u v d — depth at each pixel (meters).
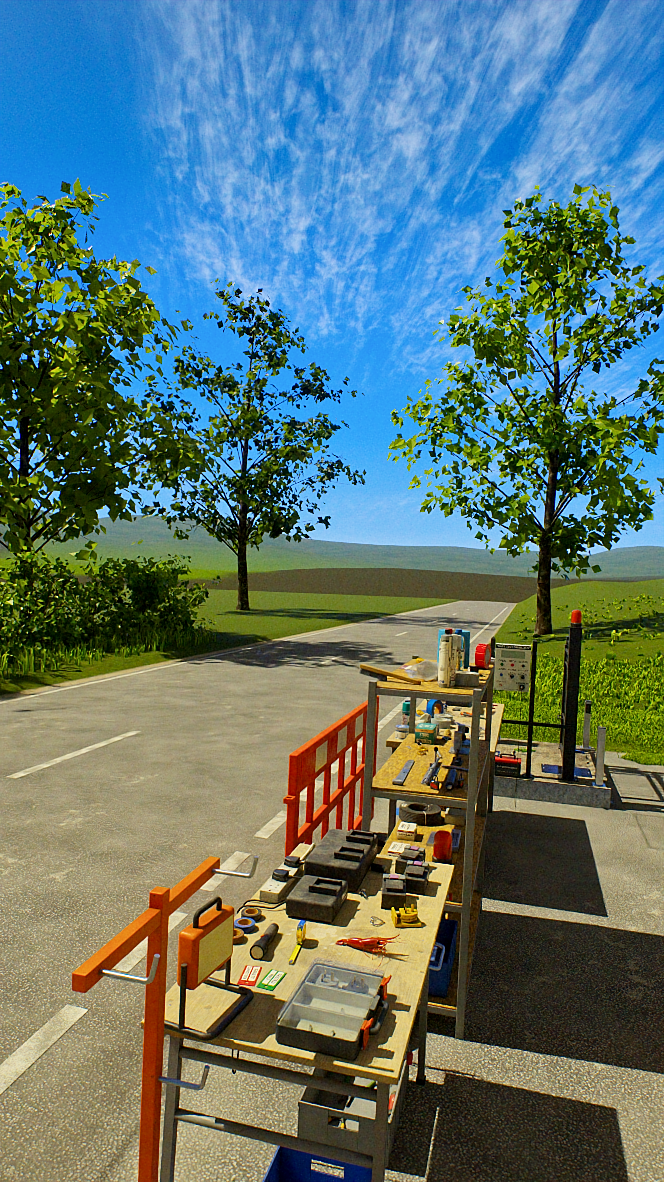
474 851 3.521
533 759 7.037
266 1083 2.629
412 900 2.371
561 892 4.400
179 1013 1.632
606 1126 2.496
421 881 2.411
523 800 6.257
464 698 2.913
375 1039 1.645
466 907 2.919
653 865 4.905
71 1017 2.927
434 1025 3.020
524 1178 2.261
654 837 5.468
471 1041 2.926
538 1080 2.713
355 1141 2.294
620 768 7.547
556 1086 2.685
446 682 3.045
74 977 1.161
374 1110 2.504
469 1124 2.476
